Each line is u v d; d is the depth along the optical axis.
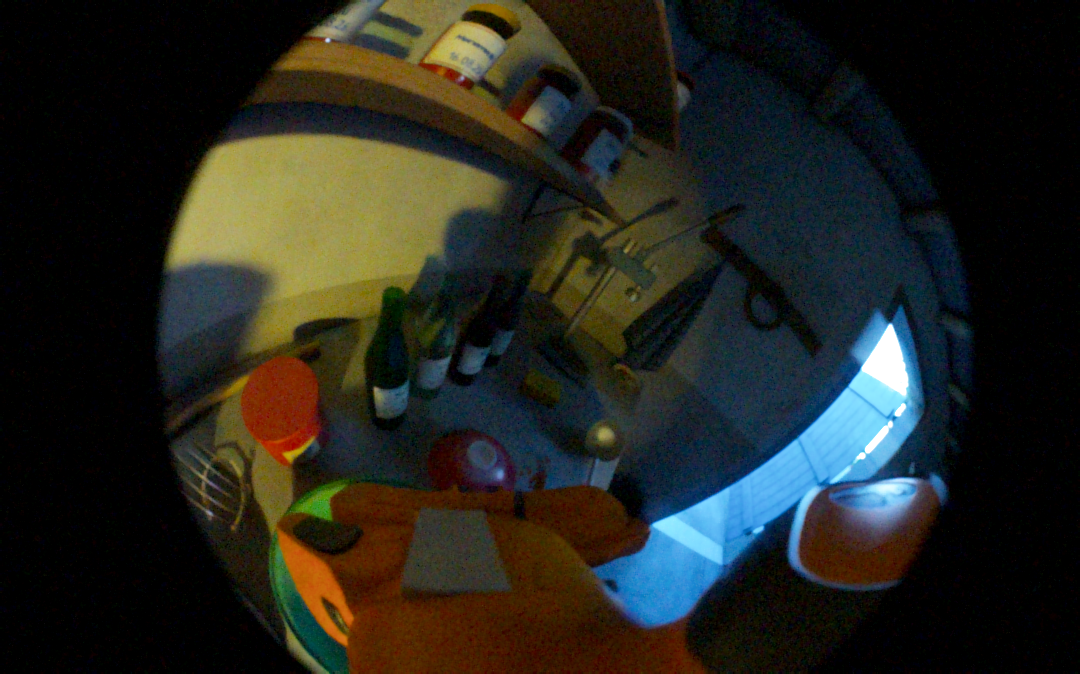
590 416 0.593
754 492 1.583
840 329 0.537
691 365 0.909
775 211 0.561
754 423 0.837
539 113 0.230
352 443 0.240
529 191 0.569
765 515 1.208
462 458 0.290
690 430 0.988
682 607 0.769
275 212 0.110
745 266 0.686
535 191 0.588
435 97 0.085
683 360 0.918
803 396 0.693
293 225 0.153
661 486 1.149
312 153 0.107
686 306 0.775
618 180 0.793
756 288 0.652
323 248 0.230
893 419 0.435
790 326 0.657
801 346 0.659
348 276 0.313
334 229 0.229
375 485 0.120
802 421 0.713
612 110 0.289
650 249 0.527
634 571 0.944
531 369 0.553
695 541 1.279
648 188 0.758
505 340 0.488
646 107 0.346
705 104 0.492
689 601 0.814
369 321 0.410
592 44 0.175
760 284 0.642
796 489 1.103
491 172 0.422
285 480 0.125
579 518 0.115
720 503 1.776
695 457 1.013
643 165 0.729
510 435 0.427
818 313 0.585
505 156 0.348
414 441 0.311
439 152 0.289
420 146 0.251
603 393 0.704
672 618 0.691
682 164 0.663
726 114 0.475
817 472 0.989
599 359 0.854
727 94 0.416
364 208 0.255
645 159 0.715
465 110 0.112
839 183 0.327
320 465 0.183
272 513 0.079
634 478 1.209
